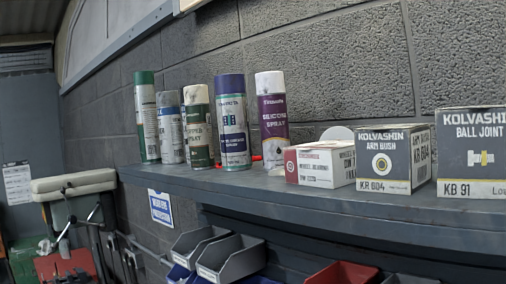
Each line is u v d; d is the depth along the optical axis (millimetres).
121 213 1860
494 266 450
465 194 324
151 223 1532
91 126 2132
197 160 777
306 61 749
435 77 528
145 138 988
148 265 1661
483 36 442
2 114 2755
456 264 503
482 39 445
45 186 1478
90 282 1655
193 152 780
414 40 547
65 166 3107
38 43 2961
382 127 415
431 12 509
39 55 3008
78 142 2496
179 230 1322
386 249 632
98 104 1955
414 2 530
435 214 316
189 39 1097
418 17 531
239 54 920
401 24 561
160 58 1269
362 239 676
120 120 1673
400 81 584
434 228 317
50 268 2030
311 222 453
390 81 600
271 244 880
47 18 2846
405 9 551
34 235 2953
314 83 742
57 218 1541
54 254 2309
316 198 442
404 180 383
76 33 2341
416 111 572
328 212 429
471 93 479
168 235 1409
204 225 1121
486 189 305
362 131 422
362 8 622
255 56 872
